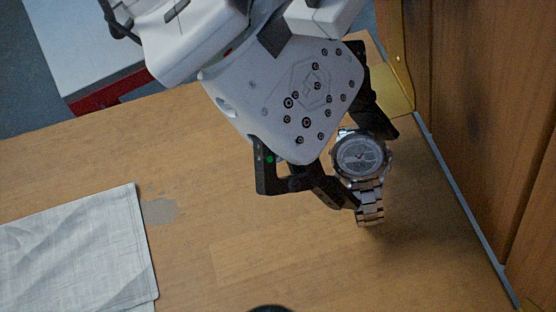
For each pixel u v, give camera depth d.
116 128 0.598
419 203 0.510
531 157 0.314
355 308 0.468
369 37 0.621
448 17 0.362
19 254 0.527
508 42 0.287
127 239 0.523
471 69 0.356
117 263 0.510
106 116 0.608
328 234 0.505
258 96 0.386
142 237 0.523
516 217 0.381
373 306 0.467
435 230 0.495
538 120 0.286
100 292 0.497
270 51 0.379
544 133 0.287
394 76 0.587
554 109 0.267
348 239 0.500
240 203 0.532
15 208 0.560
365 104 0.471
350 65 0.434
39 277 0.512
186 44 0.316
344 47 0.432
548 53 0.250
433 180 0.520
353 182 0.464
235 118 0.406
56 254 0.522
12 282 0.512
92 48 0.742
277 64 0.393
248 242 0.511
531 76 0.275
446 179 0.521
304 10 0.319
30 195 0.566
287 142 0.401
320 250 0.498
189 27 0.317
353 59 0.437
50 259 0.520
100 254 0.517
